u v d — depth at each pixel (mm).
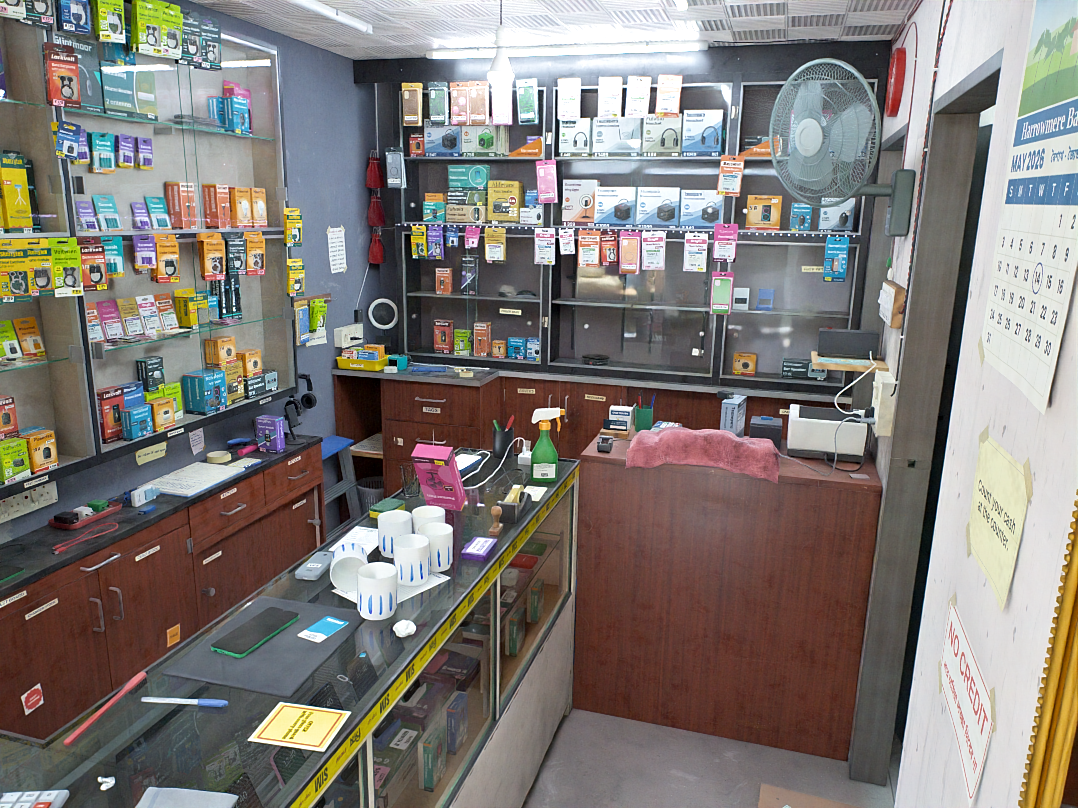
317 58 3609
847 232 3422
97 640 2362
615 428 2856
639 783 2497
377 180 4068
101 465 2636
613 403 3861
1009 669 766
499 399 4025
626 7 2805
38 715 2187
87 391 2375
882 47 3237
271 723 1266
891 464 2282
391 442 3953
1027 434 775
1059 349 708
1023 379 796
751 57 3383
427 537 1769
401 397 3881
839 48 3282
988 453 900
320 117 3672
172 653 1460
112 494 2691
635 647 2738
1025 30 910
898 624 2377
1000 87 1000
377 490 4107
